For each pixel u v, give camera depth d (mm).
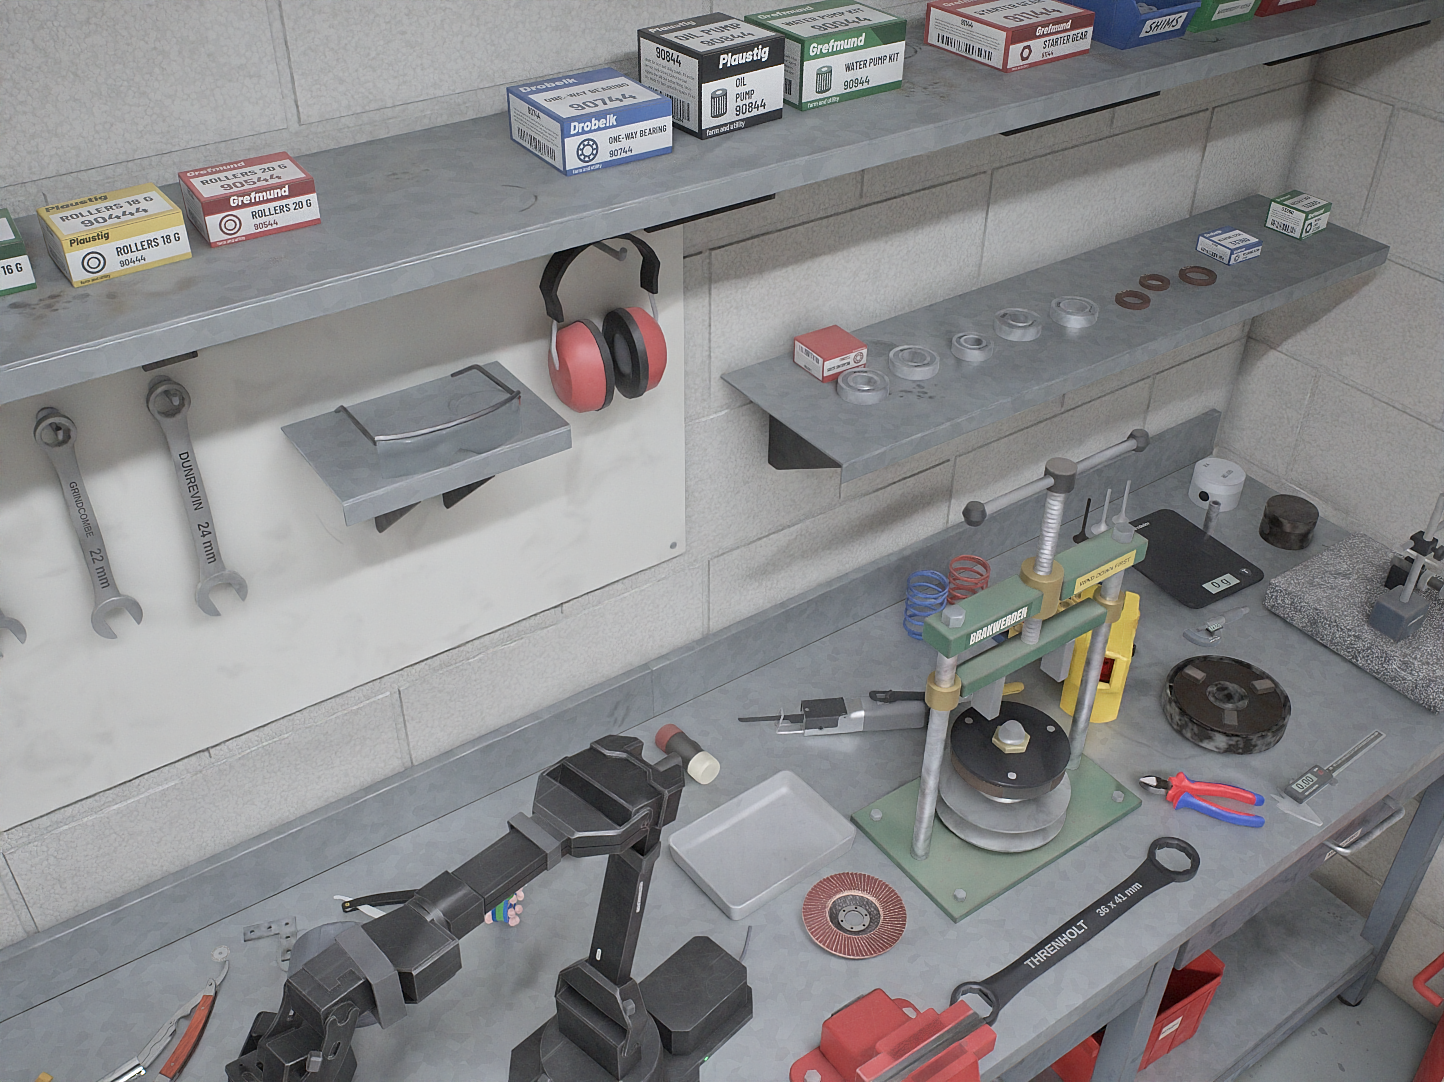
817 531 1942
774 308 1678
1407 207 2051
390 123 1271
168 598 1369
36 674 1324
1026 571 1527
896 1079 1323
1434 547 1891
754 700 1936
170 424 1257
